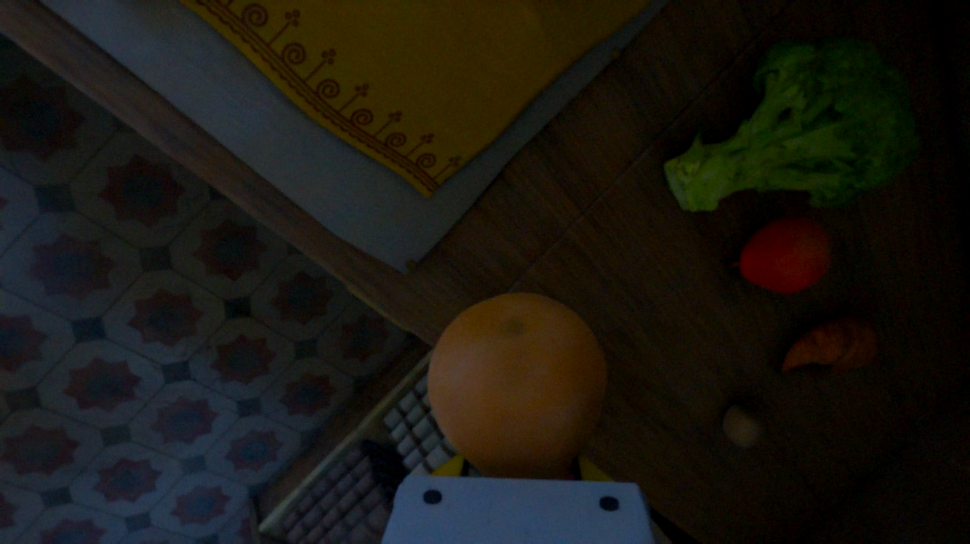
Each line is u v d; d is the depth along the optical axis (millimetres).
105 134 1072
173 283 1247
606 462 702
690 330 651
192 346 1331
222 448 1490
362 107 376
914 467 1075
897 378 936
